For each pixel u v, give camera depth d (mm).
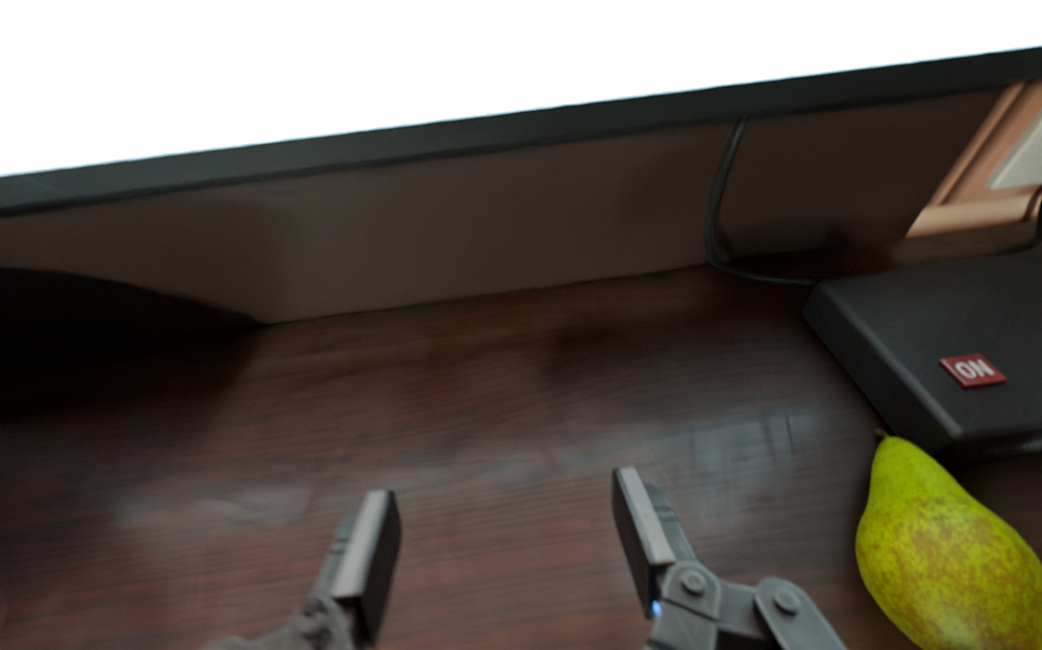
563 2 167
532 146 268
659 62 187
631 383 280
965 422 207
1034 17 192
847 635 184
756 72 195
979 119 291
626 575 206
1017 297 258
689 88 197
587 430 259
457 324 328
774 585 99
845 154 298
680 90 197
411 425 271
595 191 296
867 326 252
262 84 175
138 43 161
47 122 176
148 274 301
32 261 283
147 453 271
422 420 272
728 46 186
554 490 236
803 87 203
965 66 205
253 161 197
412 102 187
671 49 184
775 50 189
